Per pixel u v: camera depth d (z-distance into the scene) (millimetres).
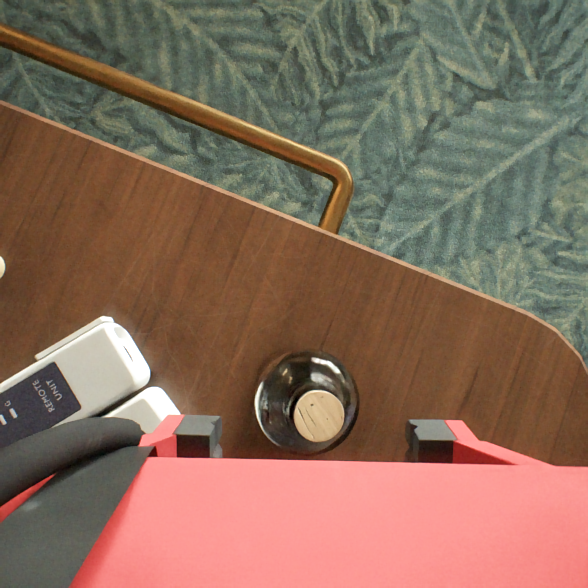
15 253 251
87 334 221
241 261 259
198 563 63
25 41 309
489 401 263
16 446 67
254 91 1199
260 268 259
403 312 263
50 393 218
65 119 1158
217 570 62
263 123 1194
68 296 251
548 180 1237
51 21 1175
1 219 251
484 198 1221
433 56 1241
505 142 1237
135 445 101
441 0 1255
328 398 156
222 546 66
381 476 85
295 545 67
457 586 59
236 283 258
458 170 1222
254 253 260
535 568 63
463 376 263
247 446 252
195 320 255
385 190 1203
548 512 75
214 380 253
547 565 63
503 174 1230
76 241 253
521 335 267
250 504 76
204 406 252
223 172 1177
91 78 314
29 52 311
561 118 1254
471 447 119
